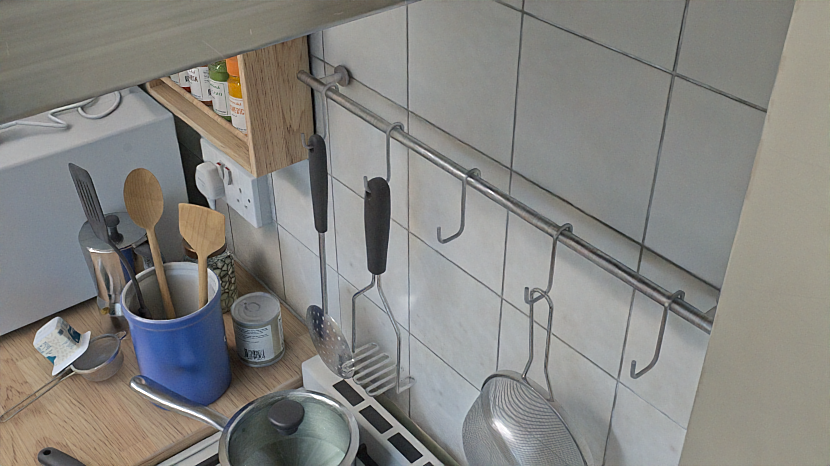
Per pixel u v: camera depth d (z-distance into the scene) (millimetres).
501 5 752
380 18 896
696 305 703
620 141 702
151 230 1150
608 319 792
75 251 1310
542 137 772
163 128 1310
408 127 931
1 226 1220
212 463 1124
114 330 1300
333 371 1150
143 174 1122
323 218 1014
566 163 760
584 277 797
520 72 764
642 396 794
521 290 878
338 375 1144
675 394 760
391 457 1105
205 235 1068
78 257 1318
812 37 200
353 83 983
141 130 1289
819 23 197
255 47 240
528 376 924
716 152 635
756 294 238
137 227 1257
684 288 707
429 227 969
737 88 602
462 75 827
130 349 1292
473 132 846
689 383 742
